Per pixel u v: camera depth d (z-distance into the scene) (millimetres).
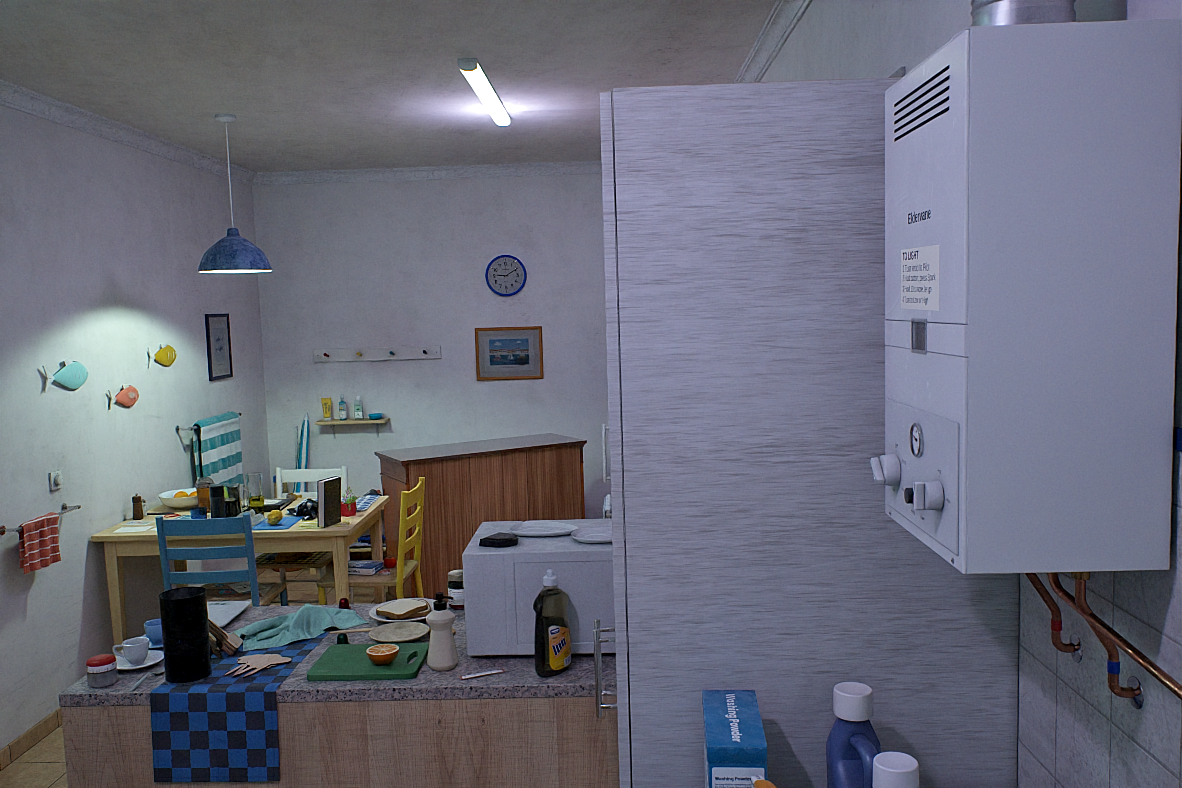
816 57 2851
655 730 1520
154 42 3395
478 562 2270
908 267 1227
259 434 6647
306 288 6695
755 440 1472
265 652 2396
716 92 1424
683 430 1473
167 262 5354
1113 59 1007
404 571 4832
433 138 5470
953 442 1072
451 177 6586
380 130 5178
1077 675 1300
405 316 6697
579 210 6596
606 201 1445
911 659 1499
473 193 6603
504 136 5476
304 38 3402
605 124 1434
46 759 3887
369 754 2168
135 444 4944
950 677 1500
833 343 1455
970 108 1016
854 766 1412
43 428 4159
